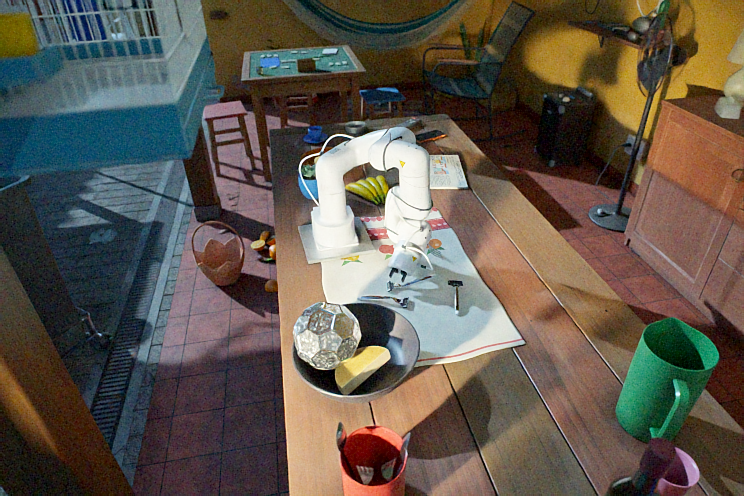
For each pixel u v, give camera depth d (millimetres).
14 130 487
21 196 1736
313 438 977
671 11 2811
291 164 2053
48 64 432
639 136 2766
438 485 892
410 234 1340
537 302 1303
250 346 2238
